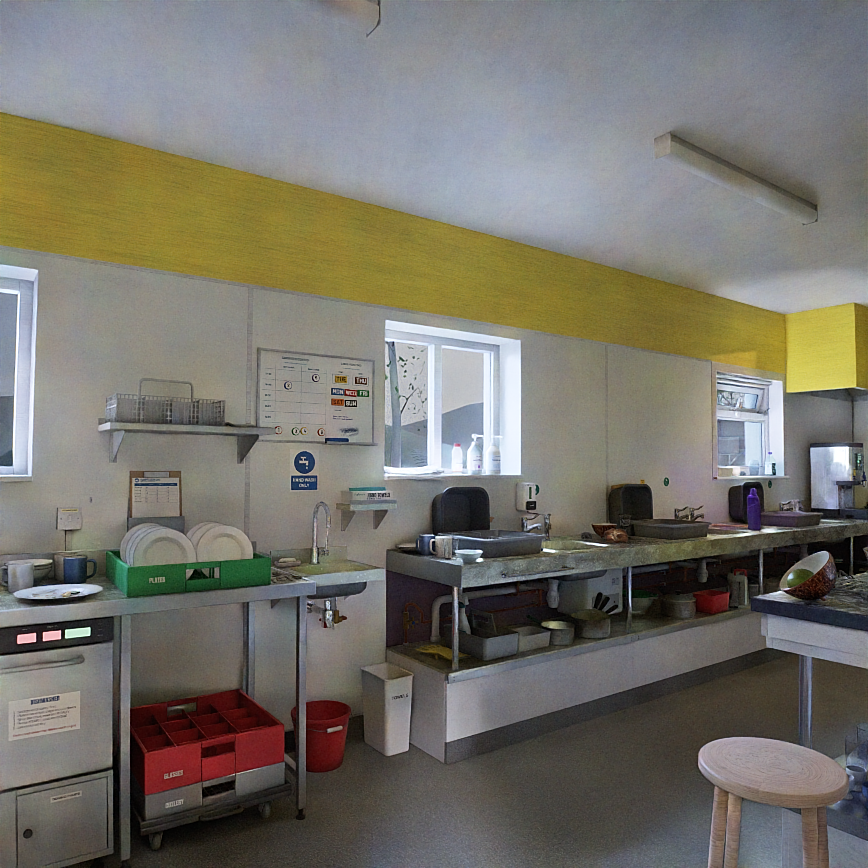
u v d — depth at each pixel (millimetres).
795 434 5964
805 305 5575
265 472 3123
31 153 2599
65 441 2646
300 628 2552
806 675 1736
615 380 4561
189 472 2923
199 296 2968
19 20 2002
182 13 1989
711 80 2330
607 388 4508
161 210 2884
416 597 3590
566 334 4304
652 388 4791
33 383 2602
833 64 2211
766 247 4117
